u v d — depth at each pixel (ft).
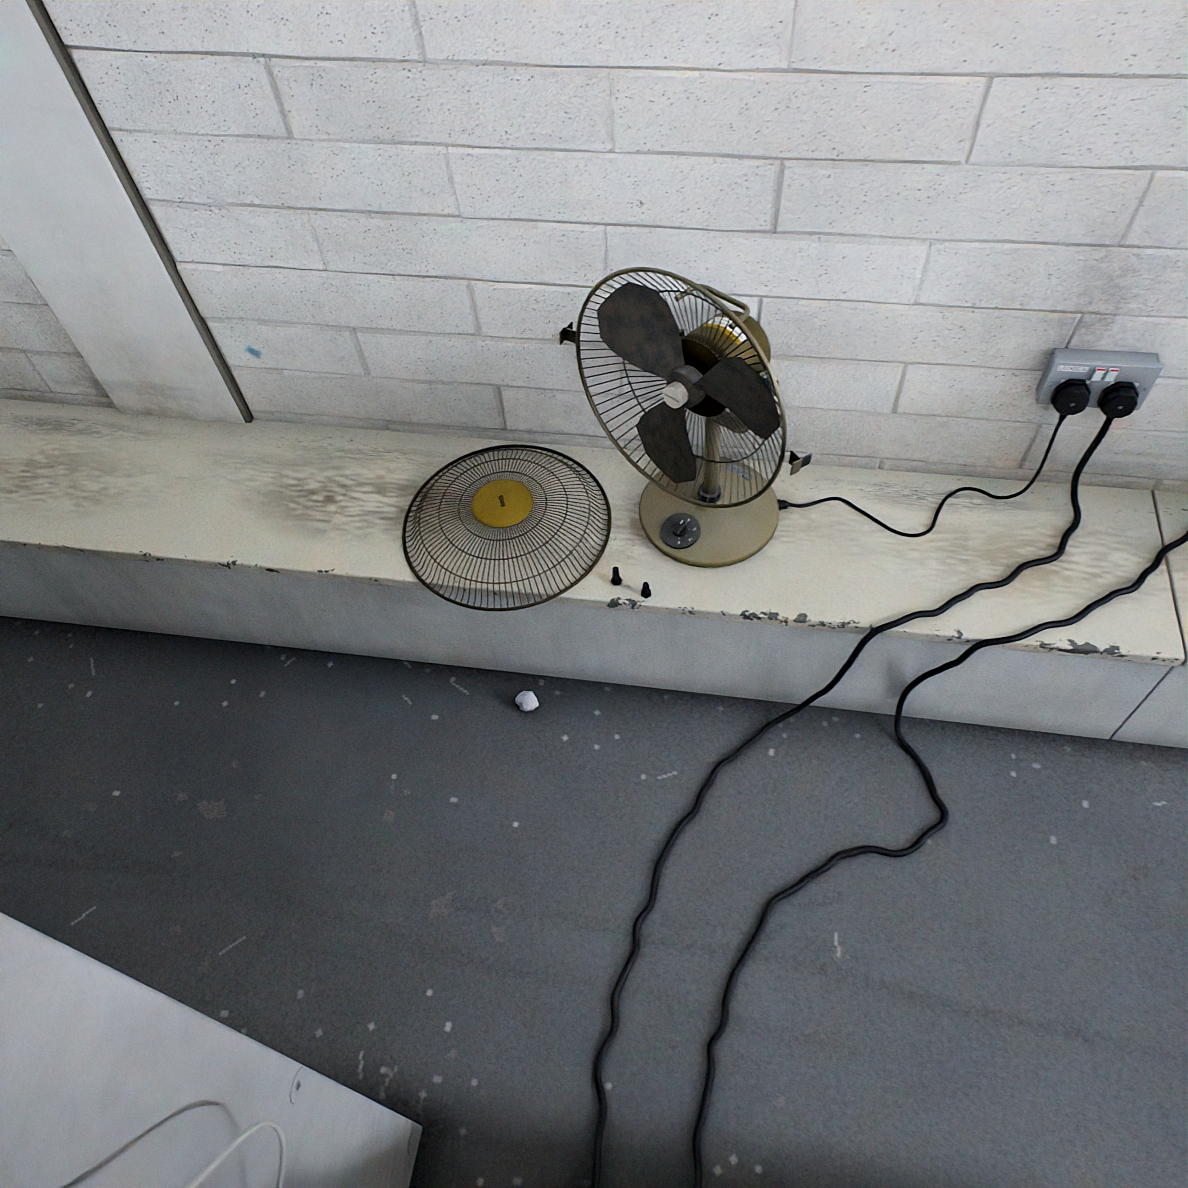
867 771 5.626
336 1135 3.398
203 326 5.479
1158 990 4.899
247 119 4.379
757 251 4.518
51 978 1.814
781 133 4.036
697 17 3.717
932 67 3.736
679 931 5.180
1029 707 5.494
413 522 5.512
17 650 6.438
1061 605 5.018
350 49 4.035
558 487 5.659
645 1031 4.916
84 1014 1.923
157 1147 2.245
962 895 5.205
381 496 5.696
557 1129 4.697
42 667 6.352
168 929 5.346
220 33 4.071
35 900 5.483
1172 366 4.700
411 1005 5.050
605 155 4.246
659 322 4.310
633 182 4.325
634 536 5.425
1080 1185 4.465
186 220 4.900
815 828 5.453
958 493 5.466
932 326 4.716
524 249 4.714
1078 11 3.510
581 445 5.820
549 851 5.465
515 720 5.938
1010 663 5.153
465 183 4.464
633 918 5.231
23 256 5.228
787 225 4.383
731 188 4.275
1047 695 5.358
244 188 4.685
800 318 4.797
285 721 6.026
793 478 5.596
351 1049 4.950
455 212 4.607
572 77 3.981
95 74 4.320
